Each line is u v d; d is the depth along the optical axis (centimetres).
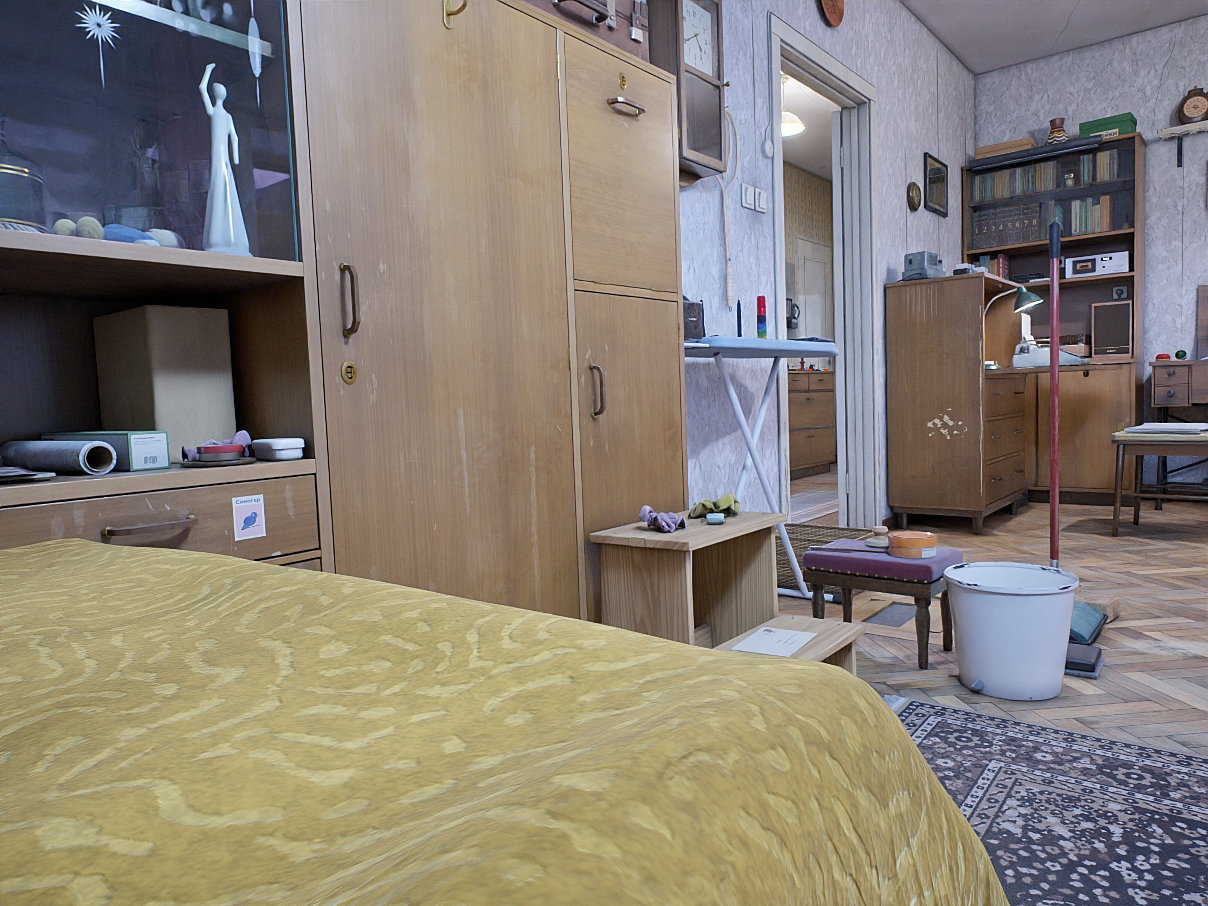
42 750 20.2
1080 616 220.4
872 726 19.7
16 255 91.1
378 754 18.4
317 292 115.2
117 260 96.3
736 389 286.8
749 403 294.1
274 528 110.8
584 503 160.9
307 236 113.8
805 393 643.1
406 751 18.5
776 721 17.4
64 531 91.4
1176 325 452.8
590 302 161.4
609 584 159.9
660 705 18.4
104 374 126.2
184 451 115.2
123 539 96.2
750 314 293.8
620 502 169.8
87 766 18.7
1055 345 218.7
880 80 387.0
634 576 155.8
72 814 16.2
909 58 417.1
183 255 100.9
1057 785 140.6
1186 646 211.9
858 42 366.0
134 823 15.8
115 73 116.4
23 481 92.2
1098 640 219.8
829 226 754.2
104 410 127.2
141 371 117.4
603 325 164.7
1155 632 224.8
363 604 28.6
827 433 676.3
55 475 95.8
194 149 130.8
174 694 22.9
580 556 160.1
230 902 13.2
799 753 17.0
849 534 293.3
